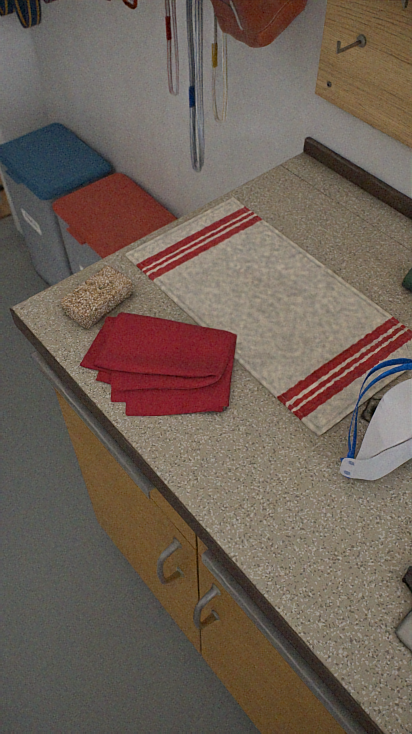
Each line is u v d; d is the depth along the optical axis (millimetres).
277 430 838
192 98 1296
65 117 2004
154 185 1777
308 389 873
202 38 1192
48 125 1992
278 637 729
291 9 1014
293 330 938
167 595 1355
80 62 1747
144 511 1094
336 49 960
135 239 1666
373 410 856
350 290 987
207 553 789
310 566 727
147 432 838
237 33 1038
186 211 1712
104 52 1622
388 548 740
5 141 2055
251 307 967
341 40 1013
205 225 1083
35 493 1775
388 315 955
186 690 1469
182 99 1462
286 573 723
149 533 1159
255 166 1378
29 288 2260
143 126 1660
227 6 1010
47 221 1872
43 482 1795
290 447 823
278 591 711
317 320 950
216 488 788
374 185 1116
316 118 1164
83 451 1256
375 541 745
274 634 731
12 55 1897
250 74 1241
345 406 855
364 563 729
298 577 720
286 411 856
